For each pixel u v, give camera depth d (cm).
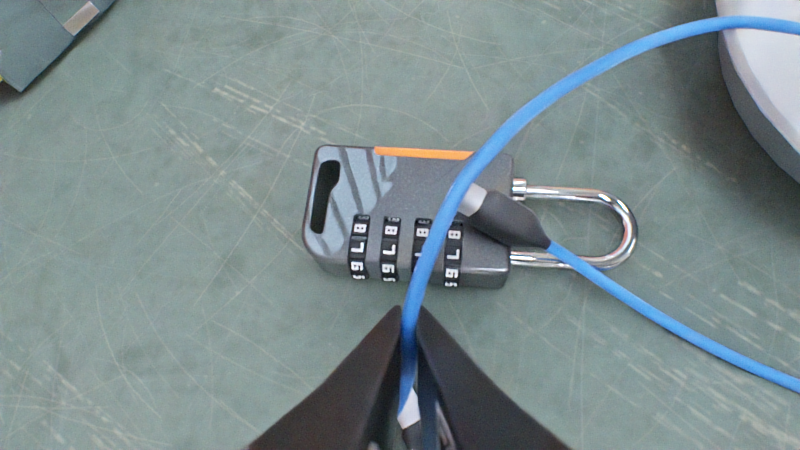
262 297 17.5
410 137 19.0
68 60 21.2
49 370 17.3
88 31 21.5
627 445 15.3
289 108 19.7
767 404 15.4
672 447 15.2
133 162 19.5
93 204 19.1
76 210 19.1
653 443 15.3
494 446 7.3
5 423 16.9
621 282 16.8
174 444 16.3
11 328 17.8
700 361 15.9
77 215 19.0
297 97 19.8
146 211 18.8
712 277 16.6
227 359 17.0
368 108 19.5
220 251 18.1
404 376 12.0
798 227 16.9
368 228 16.0
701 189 17.5
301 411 8.2
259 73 20.3
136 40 21.2
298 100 19.8
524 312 16.7
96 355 17.3
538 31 19.9
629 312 16.5
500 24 20.2
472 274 15.5
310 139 19.2
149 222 18.7
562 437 15.5
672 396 15.6
